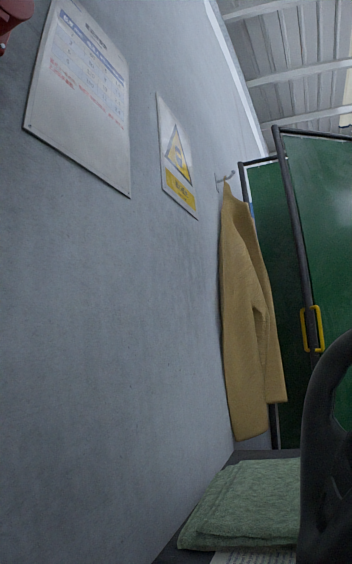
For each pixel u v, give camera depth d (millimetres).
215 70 1670
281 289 1359
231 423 839
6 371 243
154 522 401
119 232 459
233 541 297
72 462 290
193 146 917
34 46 309
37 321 288
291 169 1118
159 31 785
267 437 1372
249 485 419
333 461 210
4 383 238
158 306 543
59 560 232
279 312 1348
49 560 221
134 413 417
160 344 528
